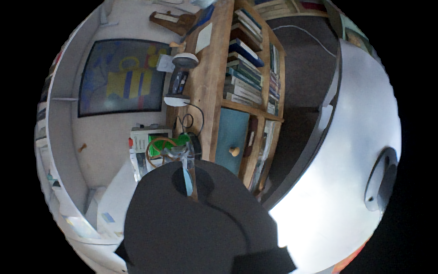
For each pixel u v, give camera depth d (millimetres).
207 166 90
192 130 299
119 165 381
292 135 676
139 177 351
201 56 247
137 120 412
